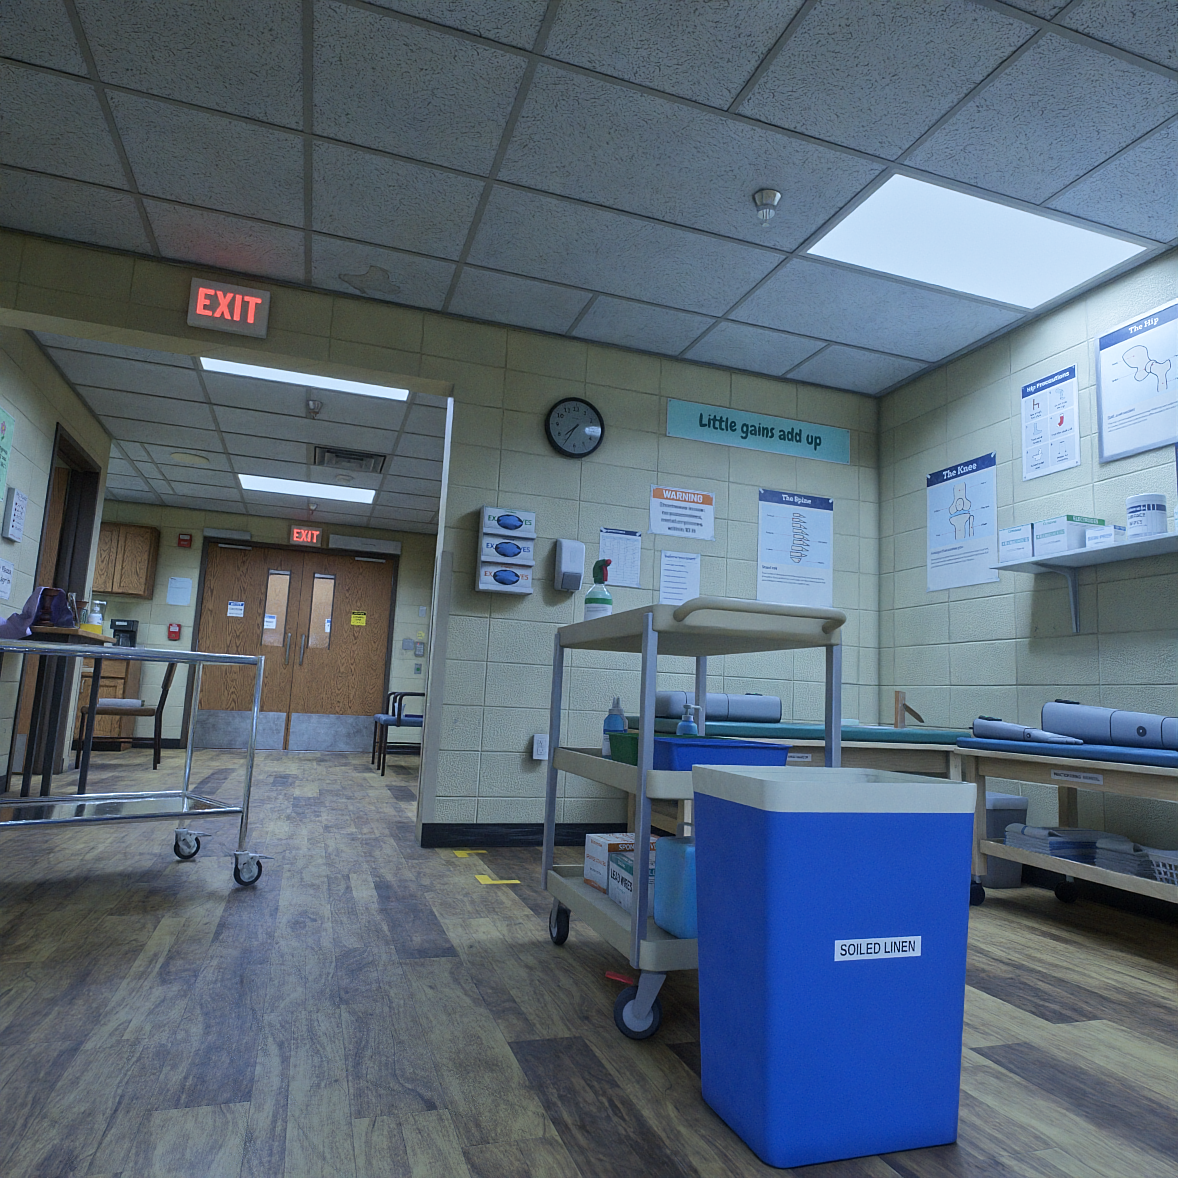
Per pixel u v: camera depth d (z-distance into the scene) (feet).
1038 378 12.059
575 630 7.347
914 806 4.378
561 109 8.391
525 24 7.355
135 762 22.267
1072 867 8.682
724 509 14.227
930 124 8.346
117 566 26.521
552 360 13.512
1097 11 6.934
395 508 26.942
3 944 6.783
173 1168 3.775
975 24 7.123
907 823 4.360
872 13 7.060
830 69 7.700
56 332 11.740
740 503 14.343
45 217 10.821
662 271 11.430
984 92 7.886
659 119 8.465
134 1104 4.327
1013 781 11.835
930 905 4.370
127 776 18.961
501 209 10.151
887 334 12.995
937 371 14.107
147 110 8.693
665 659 13.548
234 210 10.448
